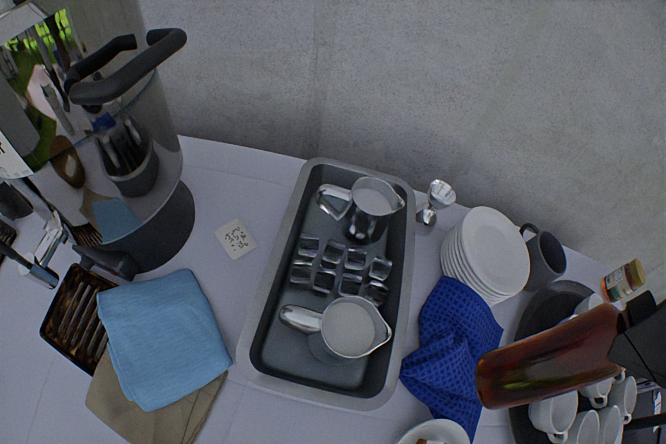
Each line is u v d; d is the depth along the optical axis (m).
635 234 0.331
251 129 0.627
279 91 0.516
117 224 0.255
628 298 0.511
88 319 0.317
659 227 0.248
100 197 0.218
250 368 0.251
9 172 0.153
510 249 0.318
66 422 0.241
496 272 0.300
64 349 0.295
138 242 0.324
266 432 0.265
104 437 0.241
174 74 0.542
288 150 0.656
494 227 0.338
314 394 0.237
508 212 0.546
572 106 0.269
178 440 0.246
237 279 0.370
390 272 0.348
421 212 0.388
